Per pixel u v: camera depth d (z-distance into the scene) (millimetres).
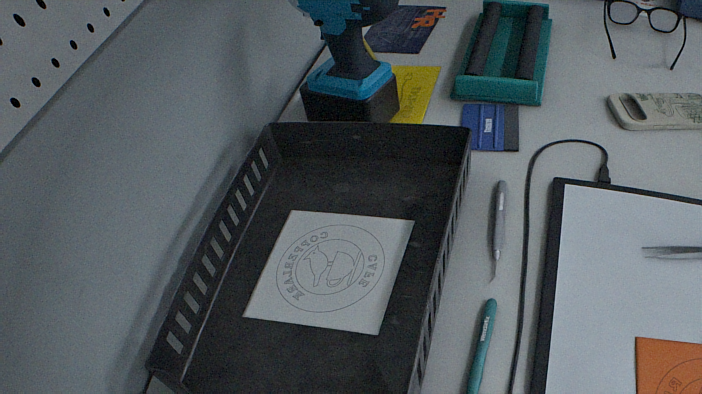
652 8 796
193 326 540
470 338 554
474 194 639
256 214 624
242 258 595
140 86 445
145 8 428
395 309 564
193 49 508
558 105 719
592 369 529
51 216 377
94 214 427
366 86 618
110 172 435
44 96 332
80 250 418
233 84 607
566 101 724
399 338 549
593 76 756
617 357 535
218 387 525
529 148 676
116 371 499
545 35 791
